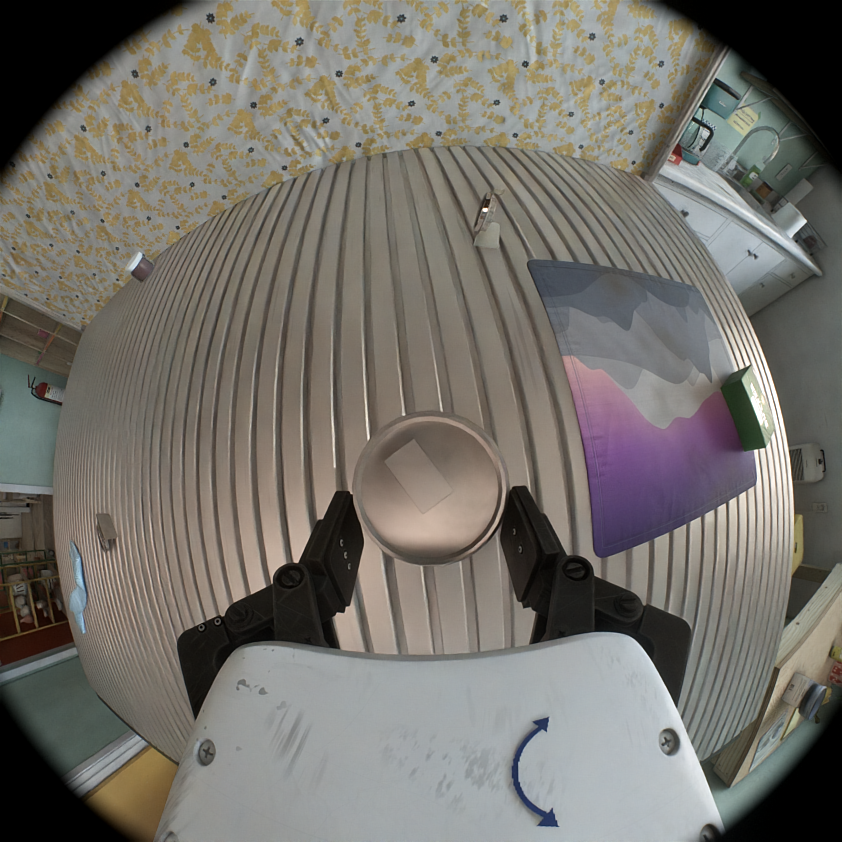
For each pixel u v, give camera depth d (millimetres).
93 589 220
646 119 149
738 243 432
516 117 237
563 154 303
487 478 96
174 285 310
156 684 181
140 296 333
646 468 198
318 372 240
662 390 209
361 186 300
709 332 214
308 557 72
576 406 214
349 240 271
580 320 228
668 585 178
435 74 161
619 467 201
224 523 222
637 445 203
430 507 94
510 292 240
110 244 240
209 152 200
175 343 278
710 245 531
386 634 194
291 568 72
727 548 169
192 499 230
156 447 248
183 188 242
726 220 370
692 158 291
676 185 359
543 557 71
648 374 213
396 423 98
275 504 221
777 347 707
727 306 219
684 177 300
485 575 198
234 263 297
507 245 252
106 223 189
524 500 95
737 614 141
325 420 231
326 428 229
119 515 239
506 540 106
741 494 175
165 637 199
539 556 72
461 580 199
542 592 69
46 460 780
